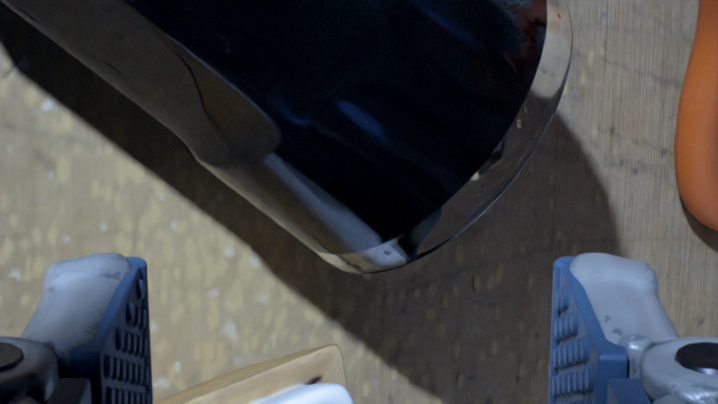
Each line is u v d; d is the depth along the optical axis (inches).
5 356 7.26
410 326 18.19
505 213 18.75
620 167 19.71
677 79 20.04
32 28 14.98
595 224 19.62
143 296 8.51
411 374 18.32
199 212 16.33
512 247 18.90
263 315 16.98
